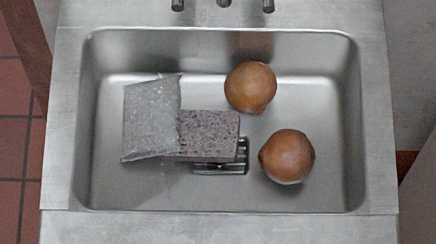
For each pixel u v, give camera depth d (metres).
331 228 1.040
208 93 1.255
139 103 1.218
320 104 1.250
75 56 1.131
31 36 1.404
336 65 1.227
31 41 1.419
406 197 1.729
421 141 1.802
